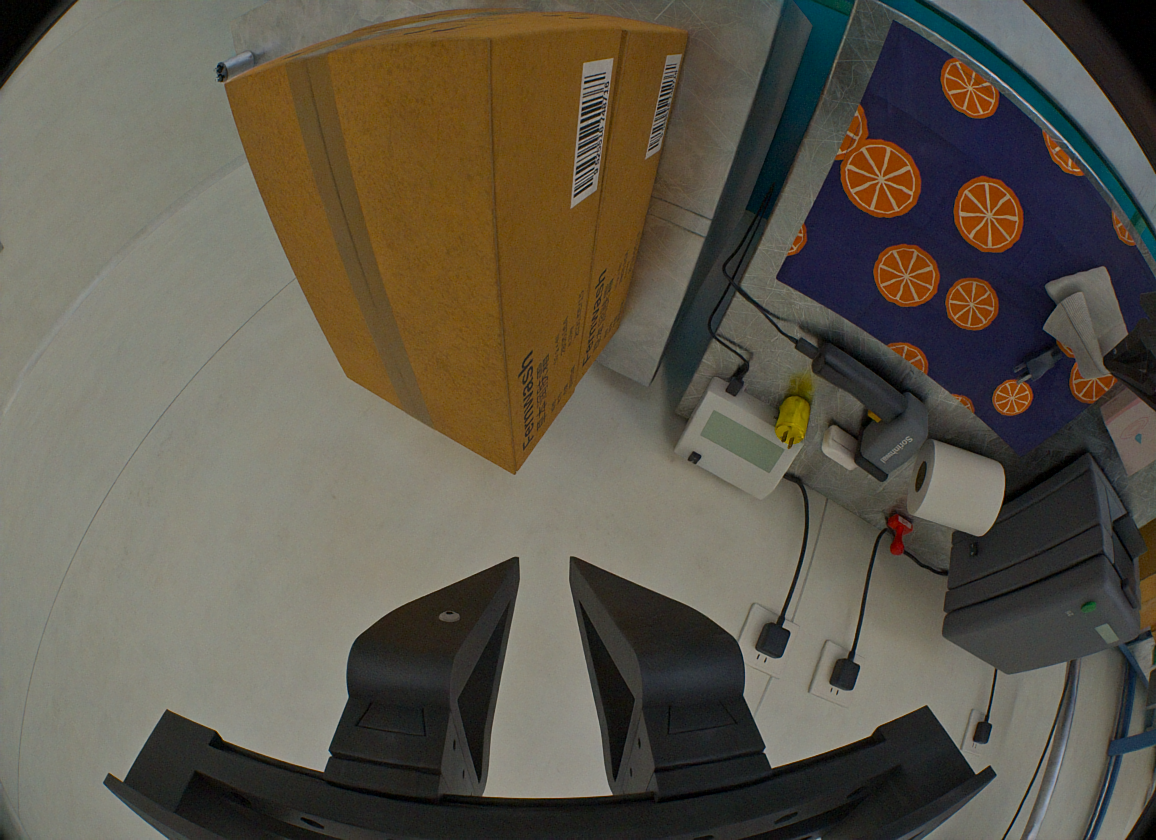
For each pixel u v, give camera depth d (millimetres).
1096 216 102
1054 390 240
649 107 253
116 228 759
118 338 669
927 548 538
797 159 273
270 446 582
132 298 741
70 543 427
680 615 83
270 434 591
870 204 264
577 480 603
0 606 274
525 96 146
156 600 435
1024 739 390
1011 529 341
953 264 250
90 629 371
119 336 673
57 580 383
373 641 66
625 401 673
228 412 602
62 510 449
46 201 380
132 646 388
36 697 237
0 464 429
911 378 367
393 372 400
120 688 346
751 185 734
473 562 537
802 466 579
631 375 630
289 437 593
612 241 353
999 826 294
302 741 395
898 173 226
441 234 210
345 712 57
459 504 571
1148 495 163
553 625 508
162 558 468
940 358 326
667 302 487
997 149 145
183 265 802
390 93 140
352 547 527
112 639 380
